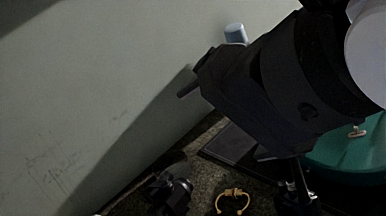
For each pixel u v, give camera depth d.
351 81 0.243
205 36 1.017
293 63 0.271
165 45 0.951
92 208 0.928
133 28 0.890
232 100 0.354
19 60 0.754
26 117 0.787
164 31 0.941
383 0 0.179
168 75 0.976
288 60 0.275
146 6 0.897
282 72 0.282
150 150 0.993
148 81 0.945
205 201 0.846
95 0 0.821
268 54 0.297
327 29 0.246
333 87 0.251
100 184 0.928
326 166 0.738
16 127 0.779
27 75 0.770
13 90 0.759
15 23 0.732
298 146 0.368
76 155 0.874
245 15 1.083
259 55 0.329
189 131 1.047
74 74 0.831
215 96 0.360
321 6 0.250
